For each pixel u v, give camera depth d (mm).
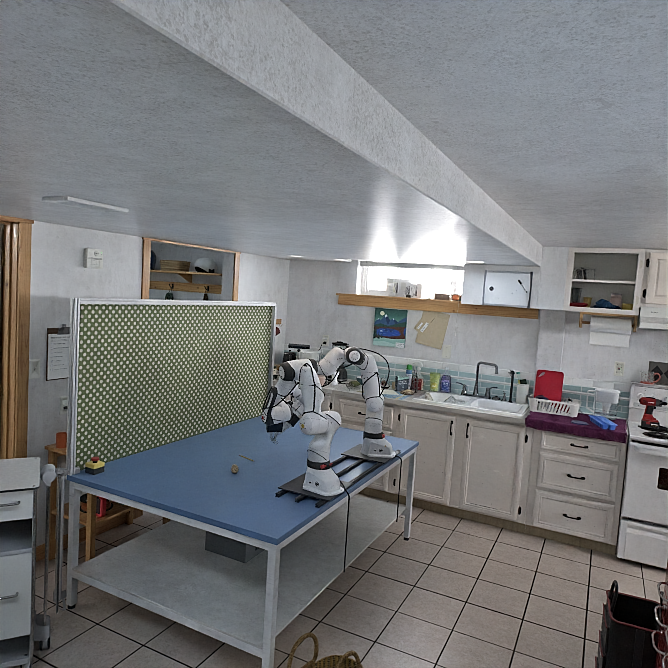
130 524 3987
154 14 649
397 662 2672
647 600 2509
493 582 3491
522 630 2998
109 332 3040
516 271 4386
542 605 3260
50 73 824
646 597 3427
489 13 871
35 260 3211
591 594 3421
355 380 5425
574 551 4007
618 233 3292
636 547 3807
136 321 3206
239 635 2435
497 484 4261
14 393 3171
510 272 4406
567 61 1024
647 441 3788
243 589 2805
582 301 4483
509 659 2747
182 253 6363
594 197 2267
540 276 4317
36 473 2465
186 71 783
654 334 4270
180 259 6380
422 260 4490
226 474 3035
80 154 1363
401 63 1079
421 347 5119
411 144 1466
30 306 3209
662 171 1779
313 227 2626
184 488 2790
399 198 1695
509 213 2810
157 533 3365
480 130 1472
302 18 925
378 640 2832
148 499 2621
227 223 2689
